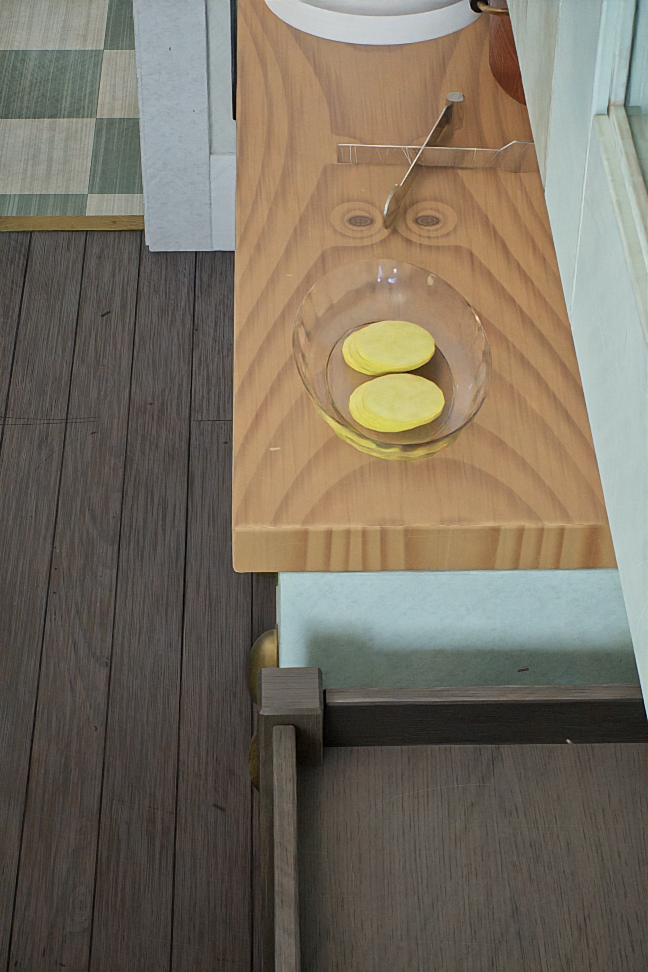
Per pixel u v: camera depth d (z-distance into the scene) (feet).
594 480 4.459
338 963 3.948
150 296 10.152
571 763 4.335
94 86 11.679
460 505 4.394
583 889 4.086
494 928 4.013
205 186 10.208
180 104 9.919
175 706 8.085
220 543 8.800
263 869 4.524
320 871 4.114
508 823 4.211
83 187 10.888
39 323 9.976
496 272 5.045
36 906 7.348
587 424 4.604
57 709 8.067
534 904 4.057
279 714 4.219
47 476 9.121
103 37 12.105
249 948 7.219
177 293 10.174
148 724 8.012
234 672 8.227
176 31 9.677
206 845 7.564
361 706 4.290
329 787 4.280
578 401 4.666
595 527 4.362
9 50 11.980
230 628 8.414
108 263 10.363
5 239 10.516
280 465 4.488
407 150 5.359
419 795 4.265
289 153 5.449
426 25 5.881
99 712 8.057
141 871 7.471
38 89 11.648
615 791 4.278
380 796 4.262
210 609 8.496
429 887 4.086
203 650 8.318
